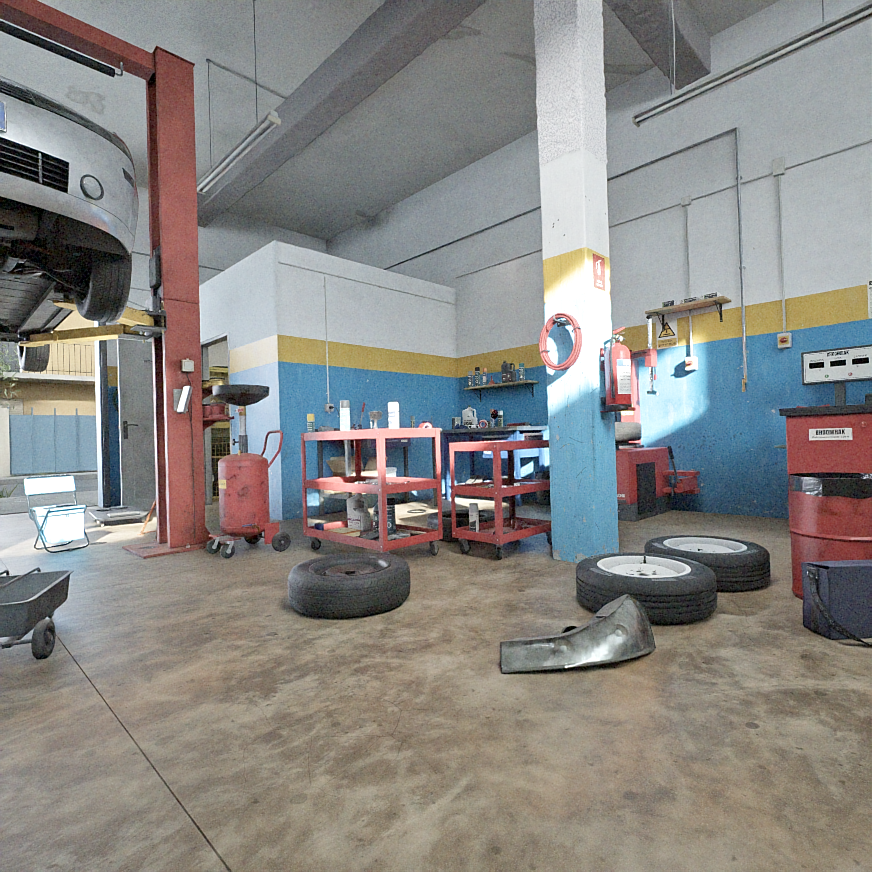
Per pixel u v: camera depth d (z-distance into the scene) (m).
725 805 1.058
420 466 6.519
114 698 1.588
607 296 3.200
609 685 1.576
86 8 4.245
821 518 2.211
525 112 5.782
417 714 1.443
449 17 4.034
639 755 1.230
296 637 2.042
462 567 3.067
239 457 3.597
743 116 4.578
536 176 6.118
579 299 3.057
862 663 1.672
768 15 4.433
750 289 4.560
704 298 4.646
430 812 1.063
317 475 5.463
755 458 4.553
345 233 8.871
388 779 1.170
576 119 3.046
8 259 2.572
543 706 1.466
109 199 2.329
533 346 6.185
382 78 4.696
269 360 5.304
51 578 2.397
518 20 4.500
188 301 3.944
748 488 4.595
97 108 5.495
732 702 1.457
